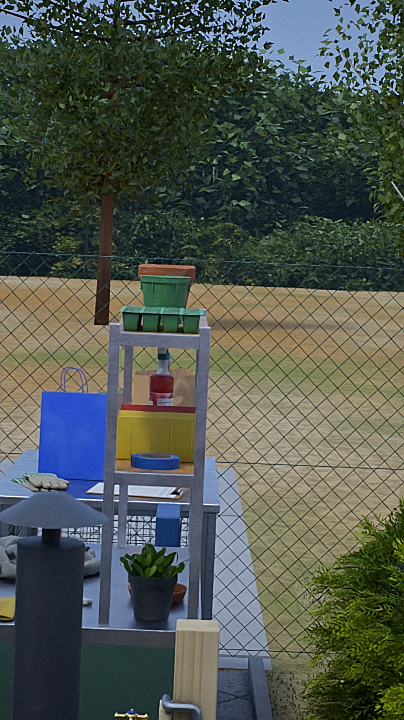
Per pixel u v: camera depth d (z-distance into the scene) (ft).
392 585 16.631
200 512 11.775
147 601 12.031
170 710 10.502
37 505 6.208
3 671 11.790
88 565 13.499
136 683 11.805
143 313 11.888
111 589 13.071
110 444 11.731
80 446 18.197
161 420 12.368
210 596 17.019
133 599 12.116
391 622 17.042
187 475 11.753
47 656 6.225
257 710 18.947
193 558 11.802
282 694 20.510
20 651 6.268
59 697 6.255
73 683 6.300
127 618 12.103
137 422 12.368
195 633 10.528
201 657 10.541
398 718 12.592
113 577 13.534
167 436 12.381
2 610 11.938
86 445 18.195
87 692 11.807
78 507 6.248
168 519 15.725
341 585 17.661
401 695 12.386
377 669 14.879
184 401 18.326
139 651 11.786
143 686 11.807
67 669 6.264
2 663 11.785
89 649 11.782
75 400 18.219
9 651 11.778
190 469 12.041
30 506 6.214
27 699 6.254
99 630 11.771
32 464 19.232
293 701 20.217
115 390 11.700
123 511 14.803
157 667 11.797
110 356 11.680
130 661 11.791
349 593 17.541
